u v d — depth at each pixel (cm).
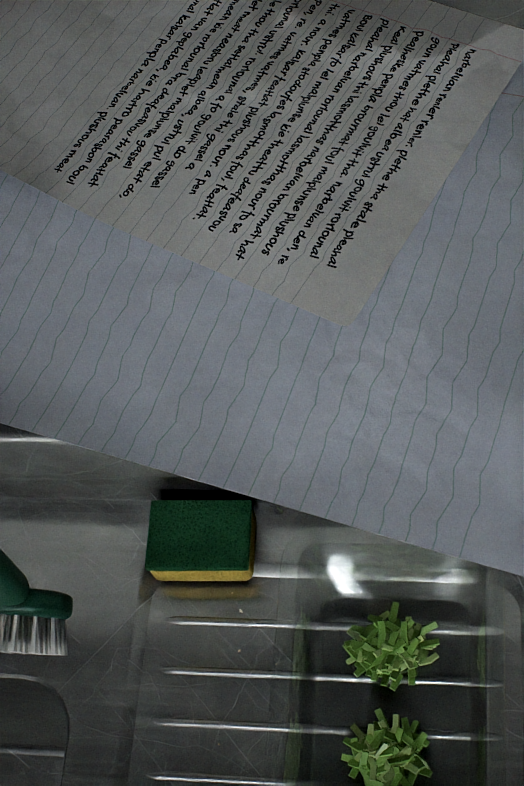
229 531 104.7
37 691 108.1
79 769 100.3
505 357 39.1
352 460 38.0
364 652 100.0
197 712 102.0
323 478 37.8
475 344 39.4
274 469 38.1
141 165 44.8
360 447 38.2
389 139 43.9
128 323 41.5
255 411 39.2
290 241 42.3
